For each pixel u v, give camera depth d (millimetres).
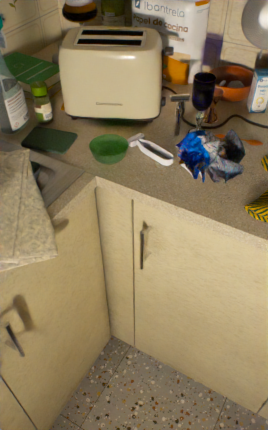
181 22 1015
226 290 900
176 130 938
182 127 990
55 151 914
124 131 982
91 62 889
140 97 940
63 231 838
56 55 1203
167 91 1121
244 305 902
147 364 1473
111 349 1517
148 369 1460
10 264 691
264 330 927
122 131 982
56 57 1201
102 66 893
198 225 803
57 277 893
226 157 848
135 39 910
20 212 755
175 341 1211
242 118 994
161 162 878
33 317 864
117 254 1047
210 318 1016
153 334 1260
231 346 1055
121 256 1043
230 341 1040
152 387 1414
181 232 847
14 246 706
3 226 726
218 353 1118
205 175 841
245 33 1005
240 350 1044
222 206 788
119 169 876
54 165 885
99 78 914
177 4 988
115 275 1130
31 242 722
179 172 865
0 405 883
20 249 708
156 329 1224
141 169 875
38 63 1135
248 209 768
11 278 732
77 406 1372
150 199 818
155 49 881
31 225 742
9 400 913
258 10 990
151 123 1005
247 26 1003
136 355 1499
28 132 985
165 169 873
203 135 845
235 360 1094
